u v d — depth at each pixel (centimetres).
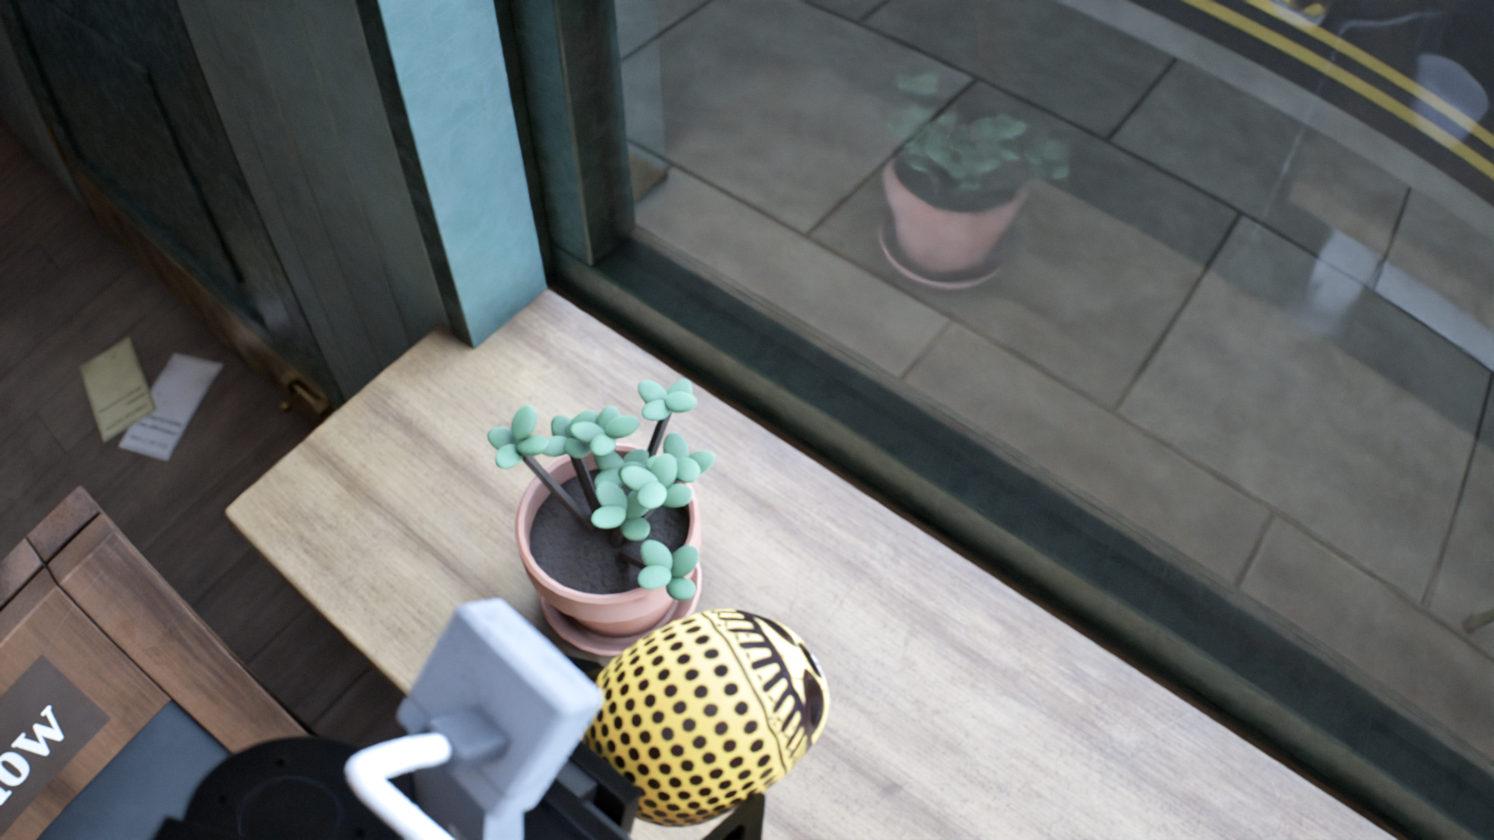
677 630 36.4
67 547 50.0
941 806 68.0
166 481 156.0
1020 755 69.9
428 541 80.0
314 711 134.8
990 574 78.1
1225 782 67.9
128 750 55.7
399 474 83.5
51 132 170.2
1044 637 75.0
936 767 69.6
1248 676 67.6
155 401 164.8
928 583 77.8
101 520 50.9
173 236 153.4
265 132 91.1
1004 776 69.1
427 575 78.3
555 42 71.3
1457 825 59.5
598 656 74.6
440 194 77.0
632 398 87.7
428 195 76.2
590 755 32.4
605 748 35.3
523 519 69.0
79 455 158.8
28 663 47.8
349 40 68.4
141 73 109.0
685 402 65.5
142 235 163.5
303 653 139.7
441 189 76.8
